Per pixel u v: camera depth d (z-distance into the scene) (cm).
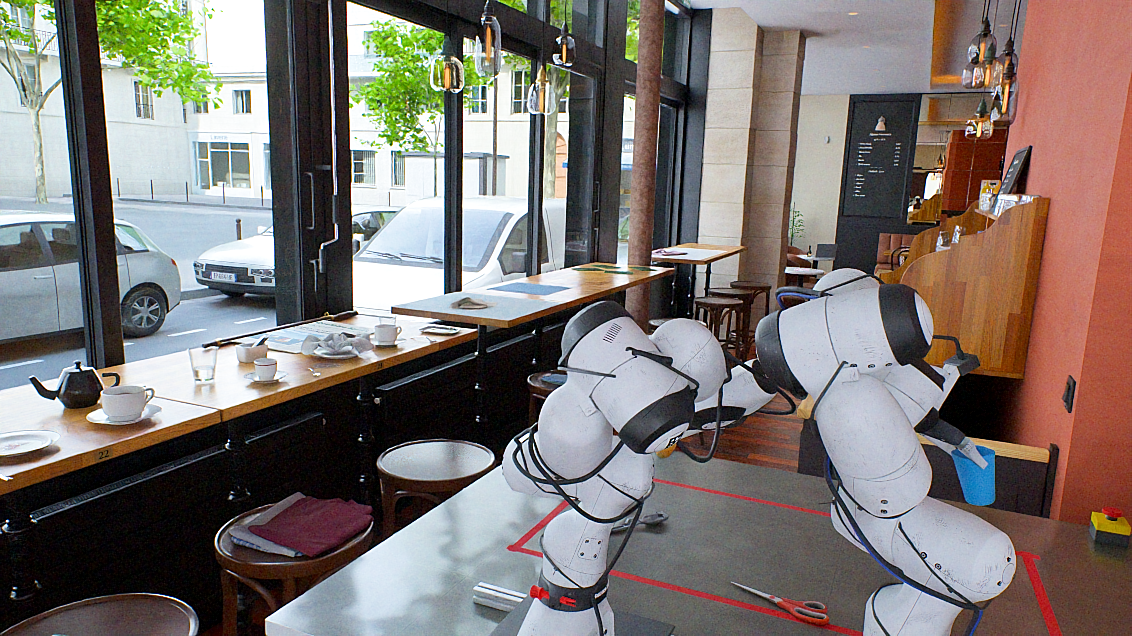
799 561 179.5
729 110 790.3
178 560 271.0
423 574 167.8
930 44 832.4
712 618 154.7
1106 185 221.8
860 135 1311.9
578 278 484.1
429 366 416.4
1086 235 239.8
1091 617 161.3
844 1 660.8
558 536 130.0
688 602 160.2
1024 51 485.9
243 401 205.7
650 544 185.0
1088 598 168.8
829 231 1357.0
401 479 238.3
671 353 105.4
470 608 155.3
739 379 136.8
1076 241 253.7
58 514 230.4
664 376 100.4
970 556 100.2
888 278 559.4
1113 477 225.9
